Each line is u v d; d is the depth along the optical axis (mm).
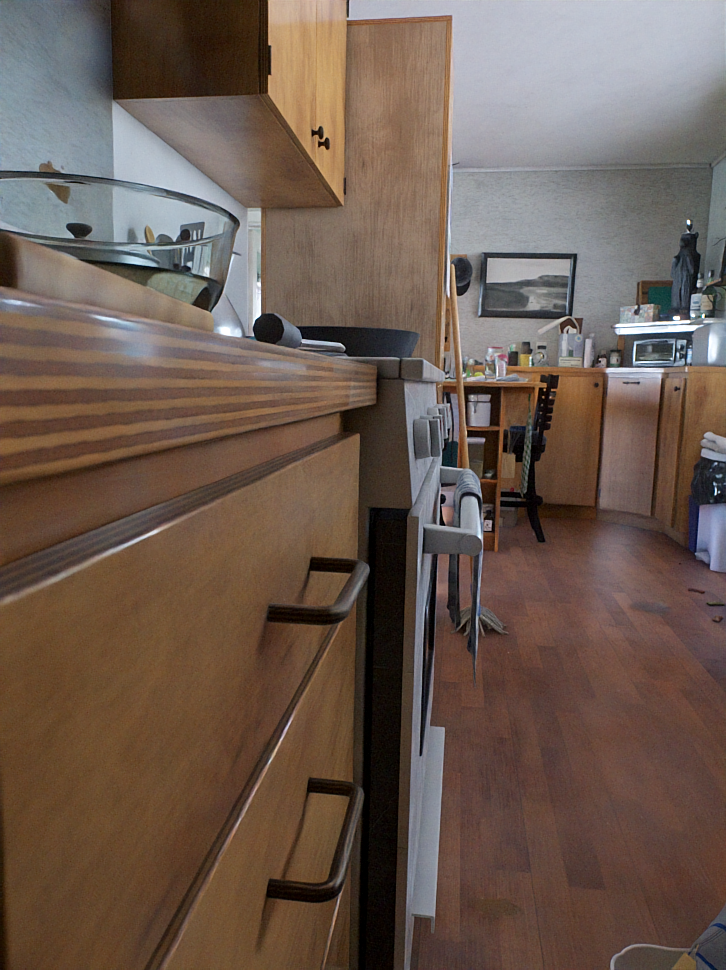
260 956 370
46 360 139
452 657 2391
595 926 1212
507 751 1785
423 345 2330
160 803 232
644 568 3624
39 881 164
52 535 199
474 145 4539
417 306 2315
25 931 160
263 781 361
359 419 686
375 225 2298
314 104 1801
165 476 274
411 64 2217
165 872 239
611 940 1182
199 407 220
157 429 191
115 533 210
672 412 4204
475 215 5049
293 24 1564
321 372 407
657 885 1315
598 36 3095
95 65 1366
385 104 2244
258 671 344
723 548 3561
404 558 712
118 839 203
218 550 279
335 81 2059
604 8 2865
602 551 3980
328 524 514
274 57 1428
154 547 220
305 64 1689
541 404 4420
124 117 1492
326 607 355
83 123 1332
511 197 4999
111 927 201
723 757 1777
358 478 657
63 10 1253
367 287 2329
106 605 191
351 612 647
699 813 1541
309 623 354
